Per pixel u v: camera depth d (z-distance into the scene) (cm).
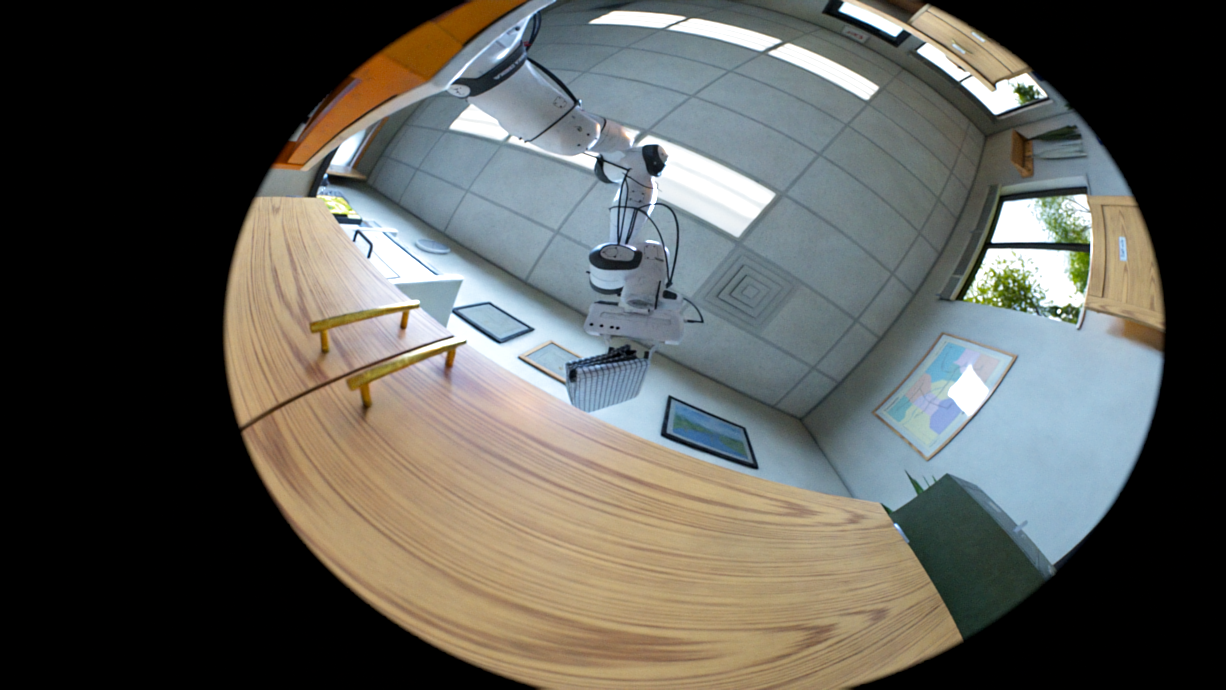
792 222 174.3
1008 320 93.2
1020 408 63.9
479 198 160.4
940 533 22.7
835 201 168.1
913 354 159.3
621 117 144.1
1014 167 86.5
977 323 116.8
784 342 202.3
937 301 161.3
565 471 16.9
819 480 126.8
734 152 157.0
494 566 6.1
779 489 28.1
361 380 8.2
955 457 83.4
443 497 8.5
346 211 40.3
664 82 131.1
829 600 9.9
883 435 138.6
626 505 16.5
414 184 145.3
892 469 113.5
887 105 128.0
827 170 159.8
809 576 13.4
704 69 124.9
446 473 10.2
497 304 129.0
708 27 93.6
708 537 16.3
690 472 24.6
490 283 146.8
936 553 19.1
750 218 173.1
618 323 51.5
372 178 127.7
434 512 7.1
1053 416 42.5
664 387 153.1
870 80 115.5
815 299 192.1
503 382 22.1
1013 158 72.8
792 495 27.7
